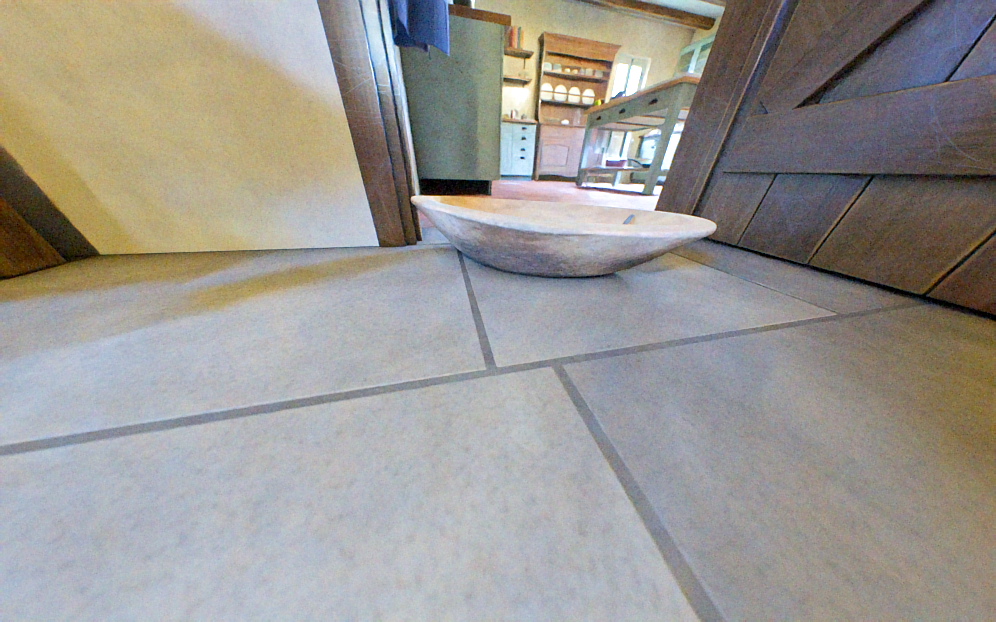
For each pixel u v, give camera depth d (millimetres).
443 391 200
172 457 149
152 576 107
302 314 295
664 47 4306
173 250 469
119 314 281
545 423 178
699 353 256
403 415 180
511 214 584
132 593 102
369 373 215
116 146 382
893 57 393
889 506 140
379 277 400
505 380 213
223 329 263
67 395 185
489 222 367
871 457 165
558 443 165
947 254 364
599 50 3946
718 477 150
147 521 122
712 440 172
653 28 4125
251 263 435
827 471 156
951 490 148
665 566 115
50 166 377
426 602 103
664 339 276
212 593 103
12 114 343
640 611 103
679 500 139
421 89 1350
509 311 319
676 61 4464
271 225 486
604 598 106
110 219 424
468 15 1246
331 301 325
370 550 116
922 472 157
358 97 410
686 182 779
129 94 359
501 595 105
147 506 128
